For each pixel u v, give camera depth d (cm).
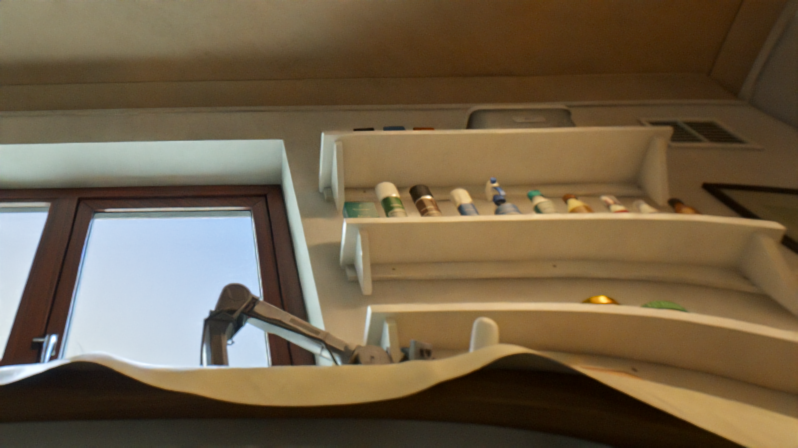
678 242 152.2
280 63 228.8
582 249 154.0
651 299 148.1
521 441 72.1
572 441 72.7
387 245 153.5
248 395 67.7
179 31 222.8
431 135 174.8
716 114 219.0
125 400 72.1
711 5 217.0
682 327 128.1
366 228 150.9
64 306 173.6
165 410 73.0
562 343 132.0
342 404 72.2
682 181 186.0
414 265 155.5
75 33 223.3
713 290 151.8
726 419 69.1
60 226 202.0
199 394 66.7
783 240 165.6
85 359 69.2
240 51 226.5
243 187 217.6
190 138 212.2
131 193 216.1
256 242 194.8
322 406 72.4
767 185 185.9
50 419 73.8
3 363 156.8
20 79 232.5
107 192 216.9
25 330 165.2
